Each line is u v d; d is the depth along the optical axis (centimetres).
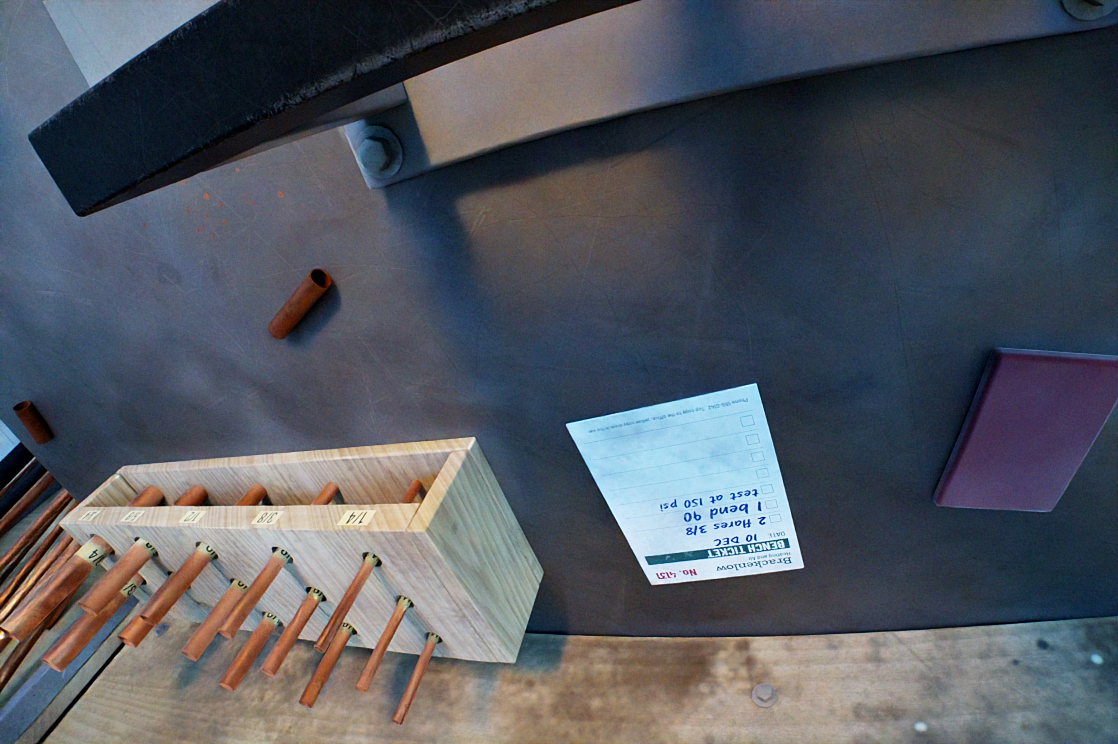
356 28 7.4
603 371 27.6
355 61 7.7
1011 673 30.3
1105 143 17.1
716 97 19.4
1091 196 18.2
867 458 27.6
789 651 36.6
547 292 25.6
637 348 26.5
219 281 29.0
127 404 38.2
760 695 33.9
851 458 27.8
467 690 40.6
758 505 30.8
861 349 24.1
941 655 32.8
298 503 38.3
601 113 19.4
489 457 32.8
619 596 38.8
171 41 7.9
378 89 10.9
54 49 22.3
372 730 39.2
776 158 20.2
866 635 35.8
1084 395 22.0
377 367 30.4
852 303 23.0
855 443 27.2
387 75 9.0
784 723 32.5
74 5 8.9
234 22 7.6
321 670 32.0
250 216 26.1
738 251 22.7
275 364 32.0
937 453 26.5
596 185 22.3
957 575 31.5
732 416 27.5
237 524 30.6
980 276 21.0
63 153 9.6
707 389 27.1
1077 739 26.1
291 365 31.8
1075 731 26.4
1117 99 16.2
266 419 35.3
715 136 20.2
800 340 24.5
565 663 40.7
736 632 39.0
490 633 30.8
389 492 35.0
